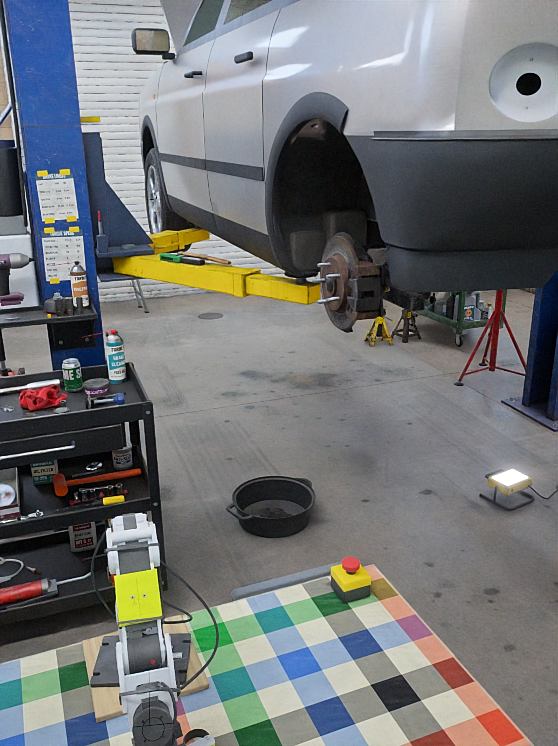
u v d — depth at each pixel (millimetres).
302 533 3149
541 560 2930
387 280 8319
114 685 1269
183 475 3693
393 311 6918
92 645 1373
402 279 1543
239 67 2324
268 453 3930
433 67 1325
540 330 4375
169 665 1003
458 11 1286
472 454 3884
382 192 1519
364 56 1522
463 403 4600
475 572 2858
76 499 2475
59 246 2933
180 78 3158
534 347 4345
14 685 1294
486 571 2863
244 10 4007
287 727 1195
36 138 2772
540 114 1330
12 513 2390
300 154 2112
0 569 2674
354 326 6415
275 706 1239
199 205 3113
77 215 2919
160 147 3735
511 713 2170
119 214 3049
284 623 1446
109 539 1080
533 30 1258
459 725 1194
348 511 3325
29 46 2662
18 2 2603
